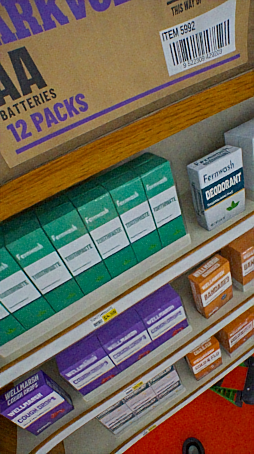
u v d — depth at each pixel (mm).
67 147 285
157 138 313
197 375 665
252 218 458
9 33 221
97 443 636
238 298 589
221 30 307
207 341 641
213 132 542
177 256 431
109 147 292
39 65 240
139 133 300
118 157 301
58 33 236
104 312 395
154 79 296
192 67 310
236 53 329
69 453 640
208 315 567
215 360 668
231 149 410
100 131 294
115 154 298
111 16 250
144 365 534
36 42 231
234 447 734
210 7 291
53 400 463
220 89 322
